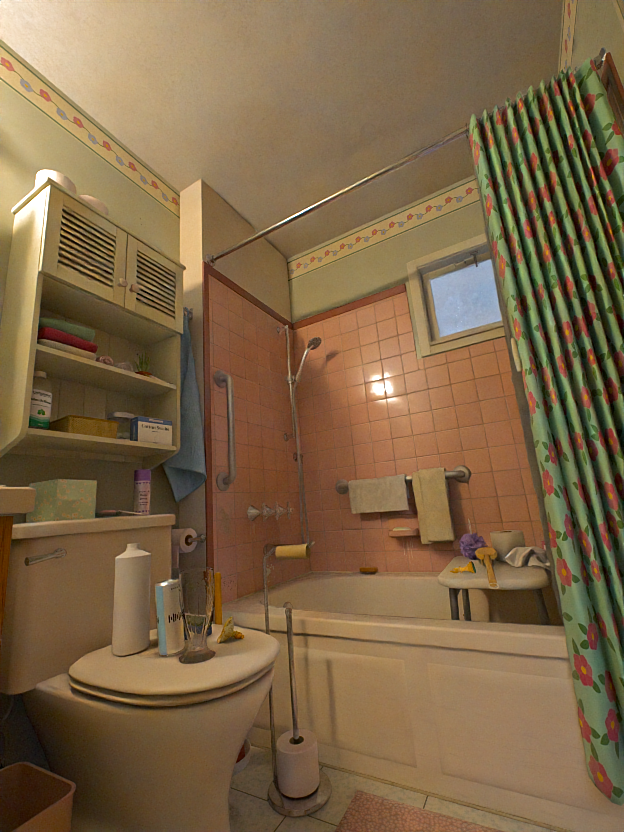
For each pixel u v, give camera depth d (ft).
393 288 6.849
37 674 2.856
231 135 5.465
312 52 4.542
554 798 2.743
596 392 2.939
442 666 3.257
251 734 4.058
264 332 6.884
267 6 4.089
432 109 5.329
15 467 3.553
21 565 2.949
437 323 6.554
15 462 3.560
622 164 3.072
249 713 2.509
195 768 2.372
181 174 6.021
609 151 3.179
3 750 2.964
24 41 4.205
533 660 2.955
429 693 3.277
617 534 2.706
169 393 4.712
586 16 3.699
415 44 4.544
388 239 7.105
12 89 4.179
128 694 2.376
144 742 2.314
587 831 2.638
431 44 4.557
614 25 3.182
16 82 4.233
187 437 4.939
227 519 5.165
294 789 3.155
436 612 5.286
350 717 3.556
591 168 3.161
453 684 3.182
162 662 2.647
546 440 2.952
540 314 3.313
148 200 5.680
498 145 3.724
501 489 5.467
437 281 6.715
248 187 6.368
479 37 4.523
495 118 3.724
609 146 3.172
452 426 5.953
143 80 4.685
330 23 4.279
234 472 5.122
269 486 6.142
